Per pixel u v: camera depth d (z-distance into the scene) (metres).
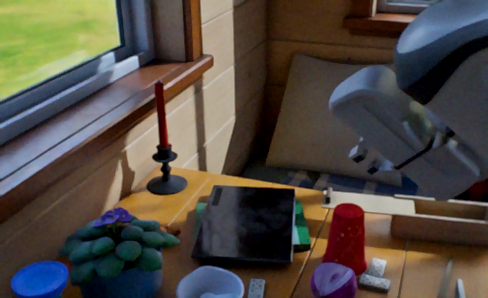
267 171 1.858
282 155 1.847
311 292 0.881
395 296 0.871
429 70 0.441
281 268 0.937
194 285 0.841
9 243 0.854
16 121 0.948
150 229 0.841
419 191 1.715
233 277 0.832
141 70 1.291
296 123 1.821
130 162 1.168
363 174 1.757
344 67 1.826
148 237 0.805
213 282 0.850
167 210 1.109
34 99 1.043
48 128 0.986
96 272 0.760
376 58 1.833
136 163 1.193
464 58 0.422
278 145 1.853
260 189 1.137
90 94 1.144
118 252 0.770
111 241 0.781
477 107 0.450
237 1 1.620
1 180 0.817
